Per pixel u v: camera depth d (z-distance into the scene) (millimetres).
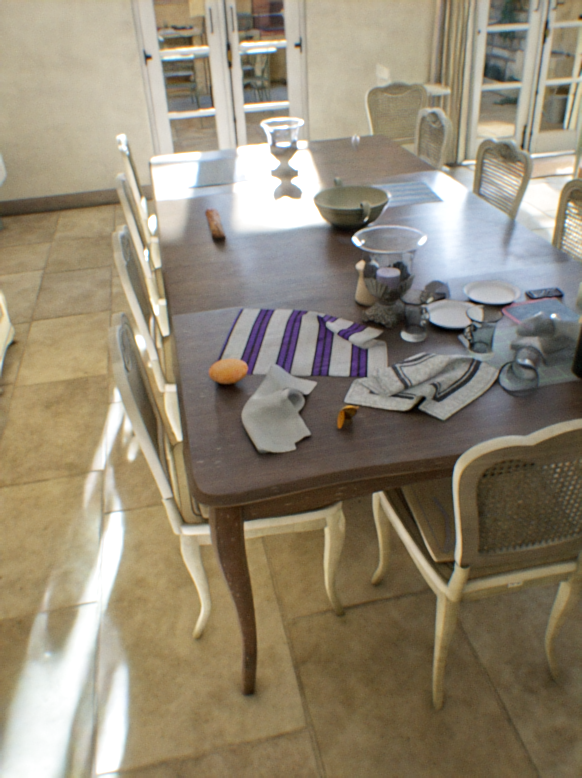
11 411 2984
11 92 4918
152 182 3330
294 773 1598
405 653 1859
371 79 5417
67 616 2022
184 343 1890
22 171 5230
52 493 2502
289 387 1648
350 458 1425
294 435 1497
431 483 1740
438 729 1671
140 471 2586
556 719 1676
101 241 4780
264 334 1909
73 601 2069
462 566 1415
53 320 3739
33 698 1796
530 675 1782
